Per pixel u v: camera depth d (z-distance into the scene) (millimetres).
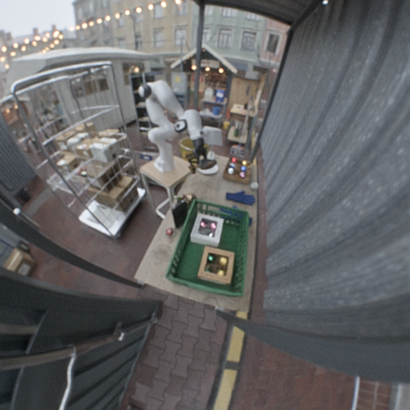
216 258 662
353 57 171
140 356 791
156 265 616
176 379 706
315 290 254
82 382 205
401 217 113
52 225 1417
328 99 331
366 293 132
